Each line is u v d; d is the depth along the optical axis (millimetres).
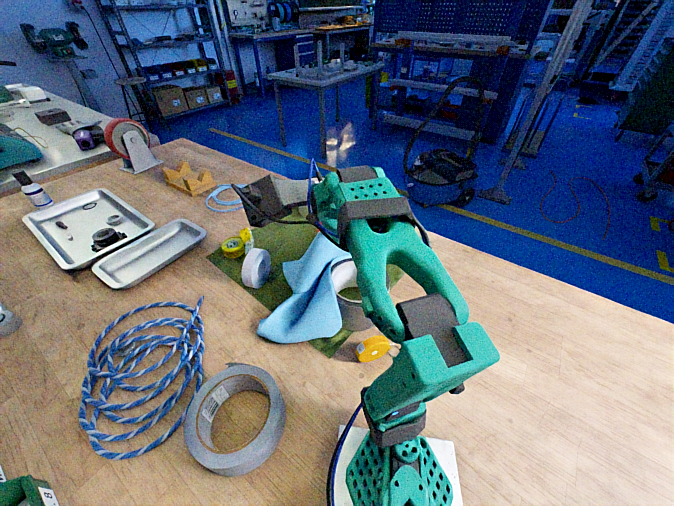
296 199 288
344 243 237
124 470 321
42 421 358
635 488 307
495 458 327
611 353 423
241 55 4739
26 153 895
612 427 351
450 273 548
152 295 510
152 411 359
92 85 3381
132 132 833
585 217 2204
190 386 390
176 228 641
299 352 427
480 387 387
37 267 565
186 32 3863
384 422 252
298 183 296
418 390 151
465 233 2060
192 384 392
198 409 327
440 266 192
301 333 417
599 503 298
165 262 556
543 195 2452
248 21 4537
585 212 2255
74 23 2825
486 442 339
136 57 3293
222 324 464
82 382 395
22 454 332
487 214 2240
